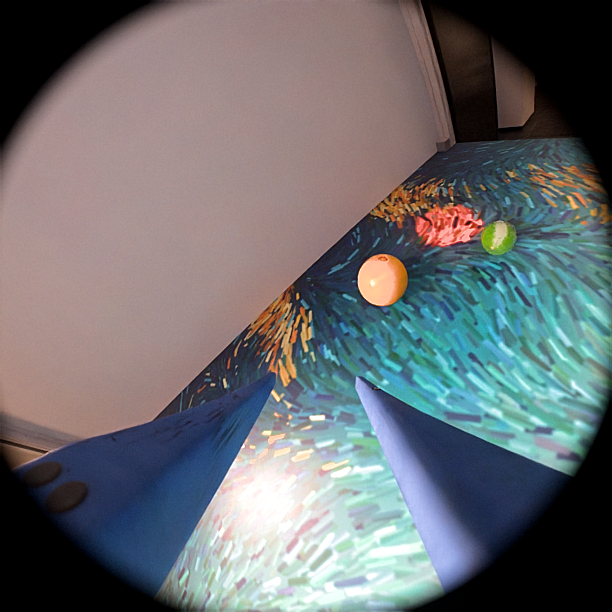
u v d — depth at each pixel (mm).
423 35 248
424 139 452
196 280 401
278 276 483
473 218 282
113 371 395
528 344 144
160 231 324
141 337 397
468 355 188
